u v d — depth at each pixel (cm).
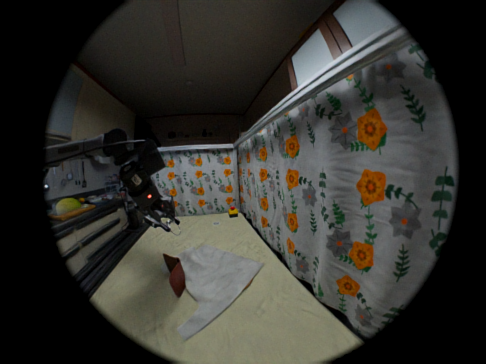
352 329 16.9
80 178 72.6
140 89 134.3
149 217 35.8
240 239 66.7
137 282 25.7
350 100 19.8
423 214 7.9
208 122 280.2
